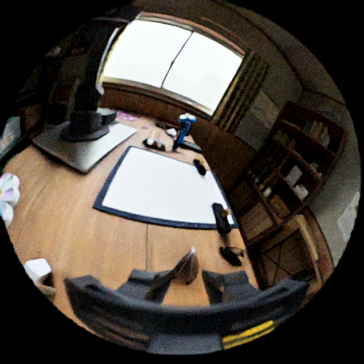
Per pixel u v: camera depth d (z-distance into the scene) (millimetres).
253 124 977
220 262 169
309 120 569
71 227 105
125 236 149
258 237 888
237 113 866
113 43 295
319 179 432
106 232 137
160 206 225
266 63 436
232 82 666
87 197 161
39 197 87
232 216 294
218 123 916
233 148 1163
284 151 866
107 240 128
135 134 455
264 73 541
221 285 51
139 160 315
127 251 131
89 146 243
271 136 1009
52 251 55
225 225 227
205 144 1103
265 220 895
